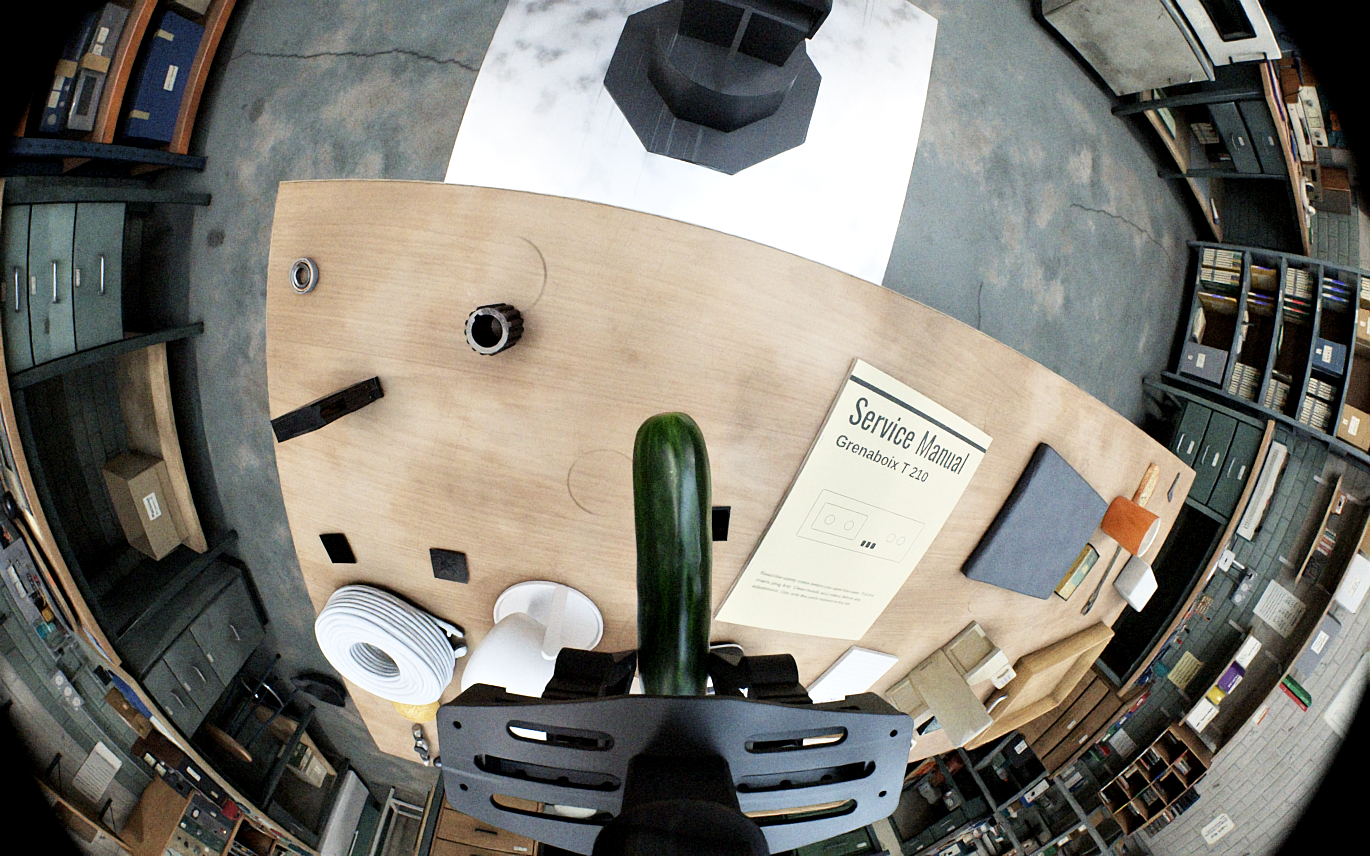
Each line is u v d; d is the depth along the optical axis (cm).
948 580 44.3
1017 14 71.1
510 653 28.4
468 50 72.2
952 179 98.0
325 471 30.5
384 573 35.1
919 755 69.0
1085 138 91.0
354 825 162.5
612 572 37.4
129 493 69.7
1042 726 148.2
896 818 222.8
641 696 9.8
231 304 84.0
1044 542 42.8
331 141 74.2
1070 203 101.7
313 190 21.9
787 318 30.7
